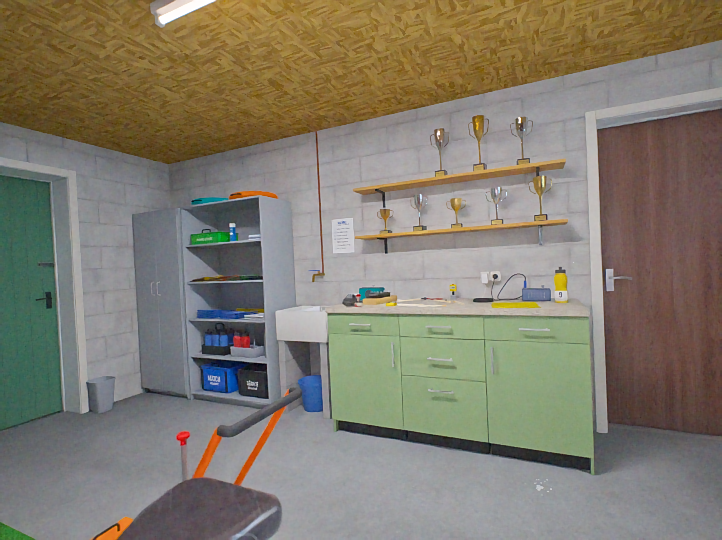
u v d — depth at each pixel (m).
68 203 3.221
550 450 2.063
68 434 2.831
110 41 1.920
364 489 1.967
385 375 2.461
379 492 1.935
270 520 0.606
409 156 2.969
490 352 2.179
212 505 0.618
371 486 1.991
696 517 1.650
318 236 3.345
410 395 2.393
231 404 3.308
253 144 3.597
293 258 3.446
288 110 2.859
